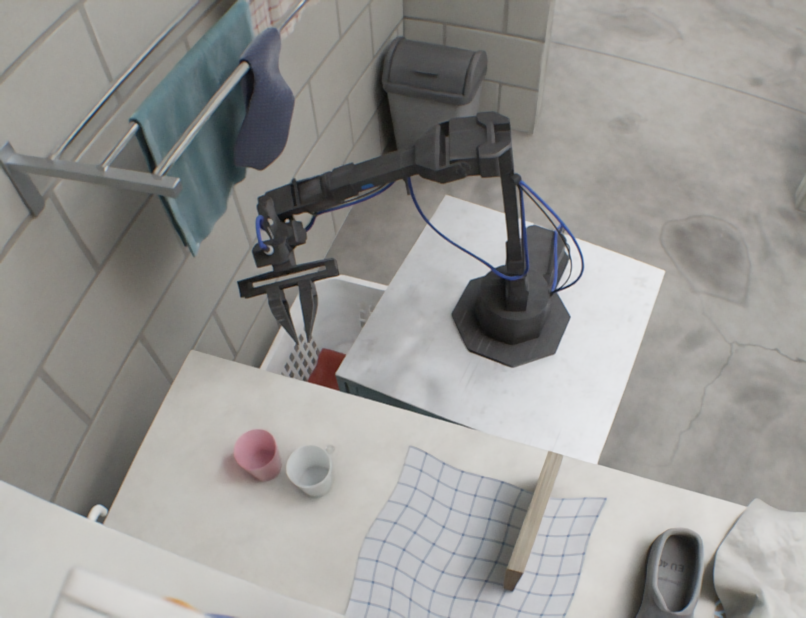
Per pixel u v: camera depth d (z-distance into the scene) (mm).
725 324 2260
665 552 975
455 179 893
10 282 962
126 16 993
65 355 1158
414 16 2268
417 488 1022
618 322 1282
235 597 431
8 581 426
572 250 1355
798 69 2983
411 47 2133
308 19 1630
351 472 1030
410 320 1270
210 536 979
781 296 2325
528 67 2347
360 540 985
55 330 1110
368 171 932
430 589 957
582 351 1252
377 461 1039
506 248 1116
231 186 1191
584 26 3020
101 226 1149
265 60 952
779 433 2086
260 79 958
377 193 1043
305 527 991
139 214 1257
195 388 1085
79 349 1196
